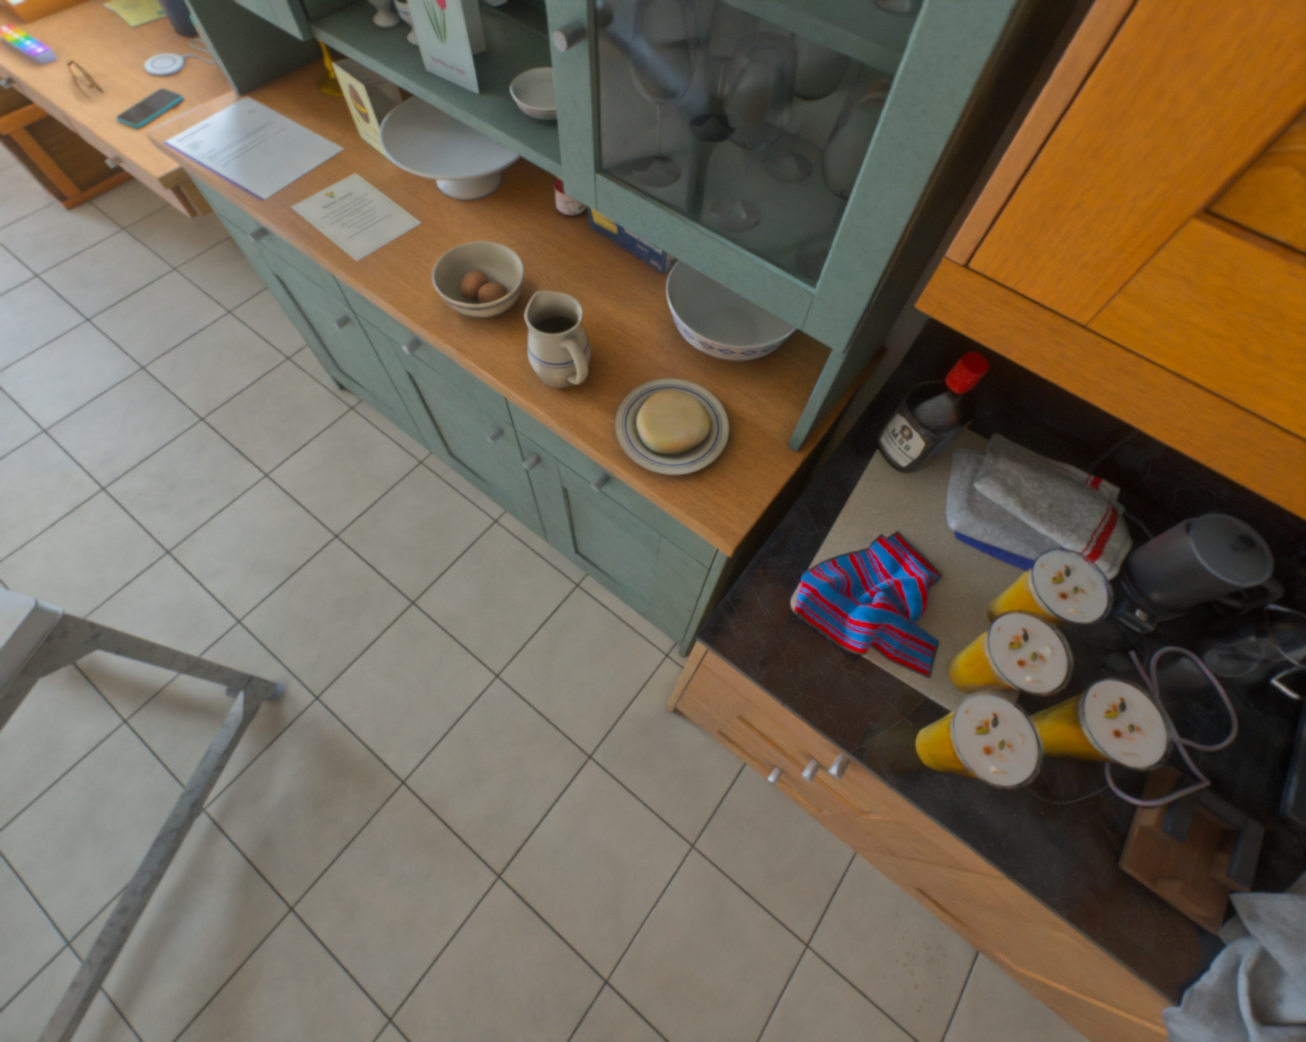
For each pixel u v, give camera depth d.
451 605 1.746
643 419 0.953
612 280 1.140
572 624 1.740
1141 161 0.415
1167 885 0.697
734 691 1.020
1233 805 0.768
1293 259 0.404
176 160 1.261
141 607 1.697
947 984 1.400
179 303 2.207
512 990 1.353
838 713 0.794
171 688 1.604
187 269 2.284
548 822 1.508
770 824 1.532
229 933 1.373
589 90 0.694
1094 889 0.717
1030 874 0.721
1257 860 0.740
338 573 1.772
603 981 1.369
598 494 1.173
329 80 1.351
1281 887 0.728
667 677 1.685
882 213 0.579
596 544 1.463
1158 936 0.699
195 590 1.727
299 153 1.259
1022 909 0.873
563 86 0.713
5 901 1.378
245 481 1.893
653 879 1.464
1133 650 0.855
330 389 2.069
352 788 1.519
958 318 0.585
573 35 0.630
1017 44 0.492
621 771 1.569
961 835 0.736
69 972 1.327
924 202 0.571
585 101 0.709
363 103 1.183
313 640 1.680
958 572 0.892
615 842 1.495
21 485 1.847
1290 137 0.369
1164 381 0.508
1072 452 0.991
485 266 1.104
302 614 1.712
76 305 2.177
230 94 1.339
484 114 0.892
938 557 0.901
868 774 0.873
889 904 1.466
